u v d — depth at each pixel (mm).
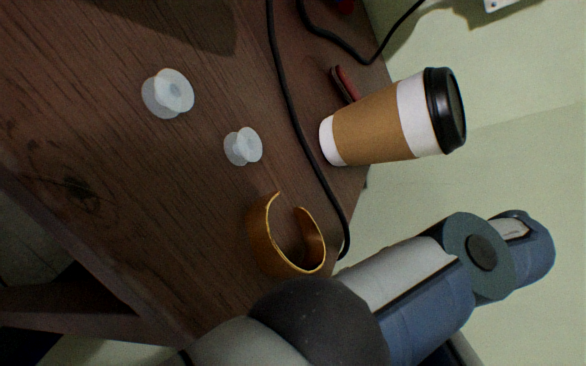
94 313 266
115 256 131
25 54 118
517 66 468
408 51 505
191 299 156
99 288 300
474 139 516
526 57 458
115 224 134
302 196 250
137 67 154
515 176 411
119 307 253
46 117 120
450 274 55
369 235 452
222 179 186
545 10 421
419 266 54
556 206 348
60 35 129
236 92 209
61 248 754
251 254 194
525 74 470
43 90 121
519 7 428
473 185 434
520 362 252
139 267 138
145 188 147
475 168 459
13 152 110
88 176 128
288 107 252
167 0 176
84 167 128
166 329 152
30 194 116
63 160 122
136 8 159
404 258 55
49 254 734
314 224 231
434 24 472
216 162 184
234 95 207
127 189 140
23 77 117
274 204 220
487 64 479
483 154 476
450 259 57
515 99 494
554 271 295
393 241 421
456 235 60
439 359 58
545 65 456
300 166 255
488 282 58
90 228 126
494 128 514
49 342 622
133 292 138
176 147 164
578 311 261
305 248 238
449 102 222
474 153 488
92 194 128
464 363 57
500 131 501
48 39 125
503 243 64
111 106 141
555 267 298
